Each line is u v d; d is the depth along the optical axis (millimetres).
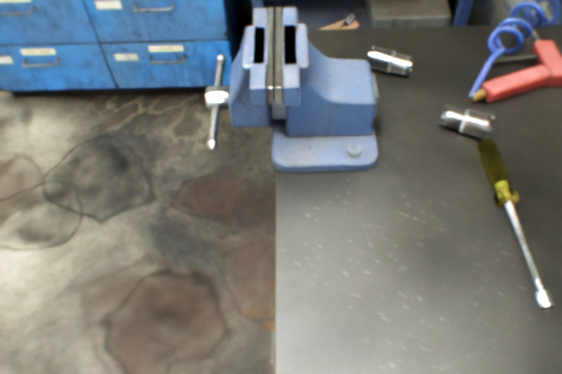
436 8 1786
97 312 1449
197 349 1378
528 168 607
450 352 477
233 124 610
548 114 660
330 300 511
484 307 503
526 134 640
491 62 666
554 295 509
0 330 1424
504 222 562
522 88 671
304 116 596
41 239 1601
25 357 1376
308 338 488
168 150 1815
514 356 473
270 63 542
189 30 1702
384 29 776
